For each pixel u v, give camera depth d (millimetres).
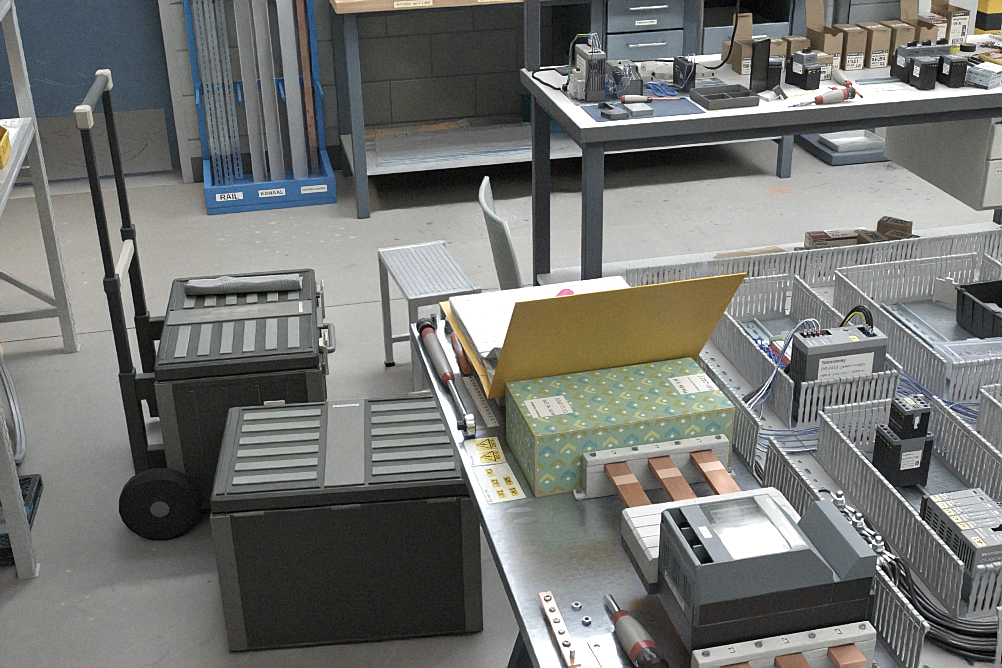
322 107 5540
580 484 1662
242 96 5497
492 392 1768
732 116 3218
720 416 1672
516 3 4918
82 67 5440
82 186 5572
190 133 5515
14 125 3637
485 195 2949
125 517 3038
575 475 1654
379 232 5001
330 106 5604
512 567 1515
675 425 1660
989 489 1605
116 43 5429
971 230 4214
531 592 1470
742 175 5557
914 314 2129
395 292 4455
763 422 1817
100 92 2919
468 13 5565
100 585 2933
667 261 4019
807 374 1774
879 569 1366
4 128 3361
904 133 3910
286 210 5258
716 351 2029
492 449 1765
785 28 5203
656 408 1672
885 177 5494
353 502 2566
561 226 5023
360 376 3872
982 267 2186
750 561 1251
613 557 1529
